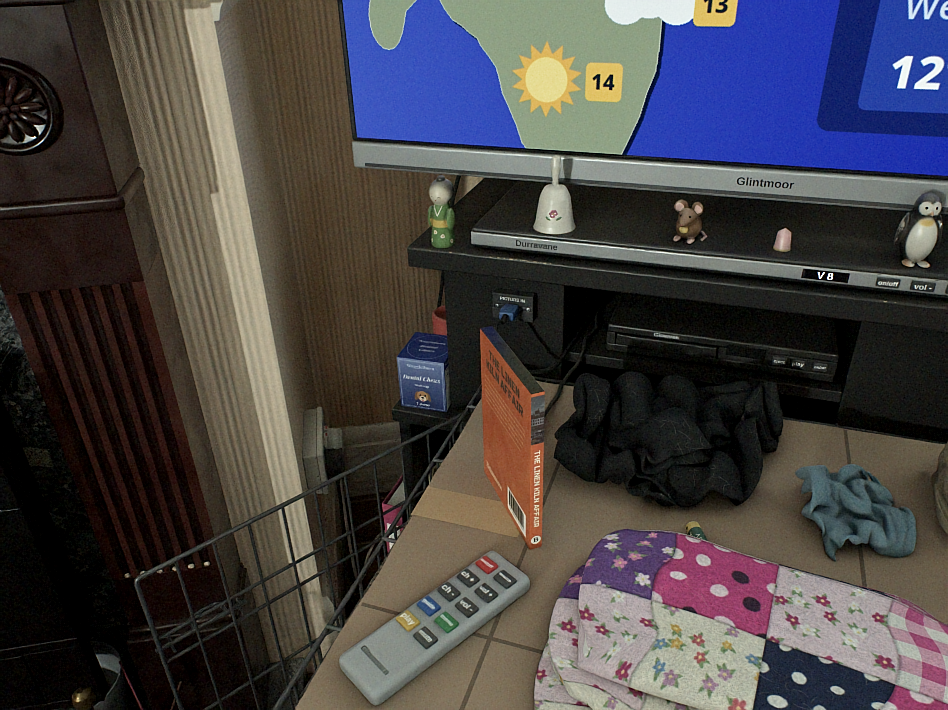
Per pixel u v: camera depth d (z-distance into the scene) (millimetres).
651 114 918
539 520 752
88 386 920
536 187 1131
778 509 809
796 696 577
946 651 611
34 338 879
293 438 1149
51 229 821
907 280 841
